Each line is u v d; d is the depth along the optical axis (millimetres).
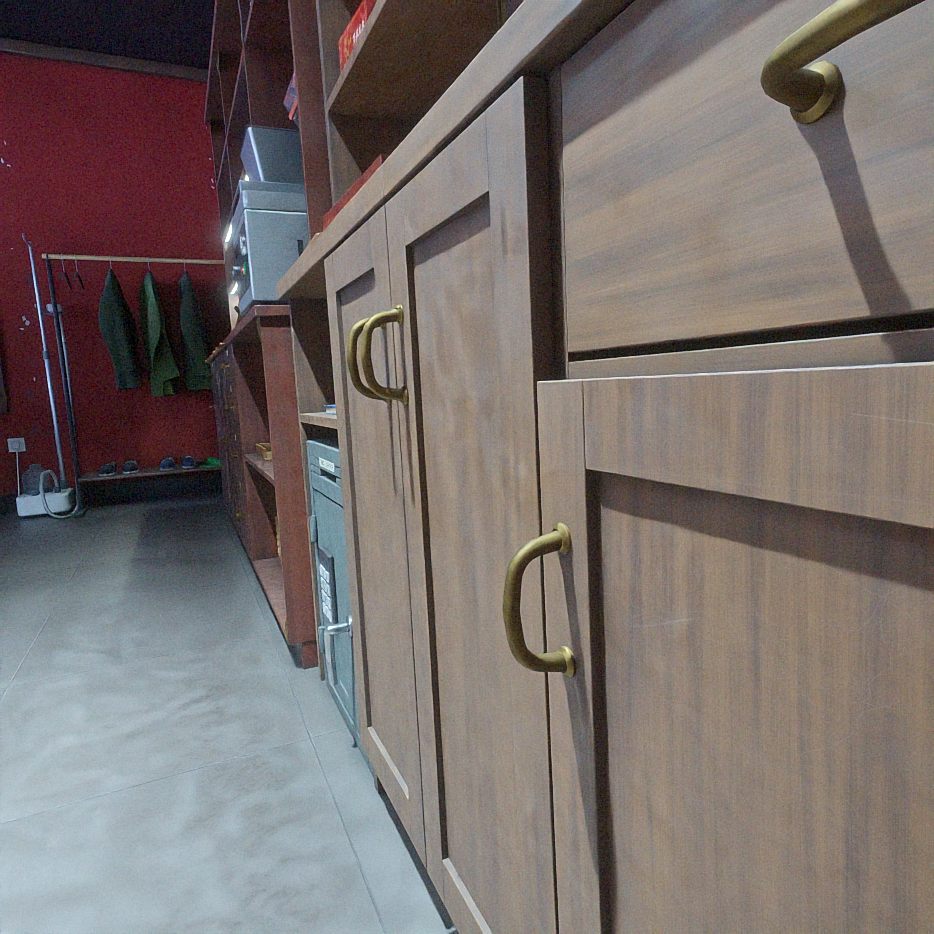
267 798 1088
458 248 554
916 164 229
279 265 1480
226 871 932
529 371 448
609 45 368
